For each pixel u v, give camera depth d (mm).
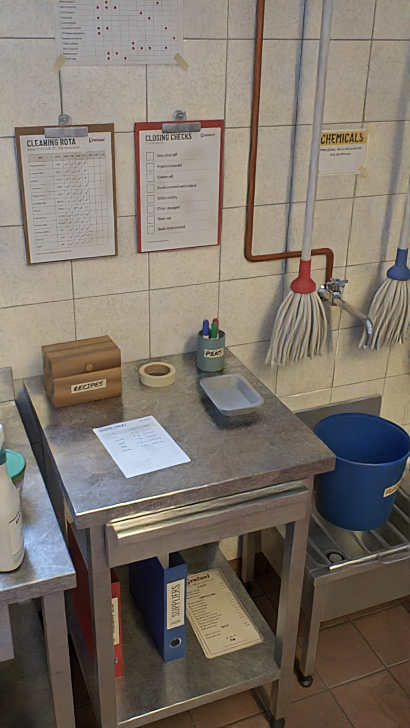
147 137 1724
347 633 2322
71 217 1736
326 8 1637
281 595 1806
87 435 1639
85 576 1788
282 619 1823
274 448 1606
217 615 2039
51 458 1594
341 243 2084
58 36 1572
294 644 1861
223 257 1957
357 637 2308
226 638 1965
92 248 1789
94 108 1666
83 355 1727
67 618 2028
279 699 1937
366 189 2038
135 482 1482
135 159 1752
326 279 2098
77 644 1946
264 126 1845
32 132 1622
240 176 1876
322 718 2044
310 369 2239
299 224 2004
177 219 1841
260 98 1807
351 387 2337
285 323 1950
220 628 1997
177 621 1849
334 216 2036
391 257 2174
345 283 2150
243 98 1790
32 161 1647
